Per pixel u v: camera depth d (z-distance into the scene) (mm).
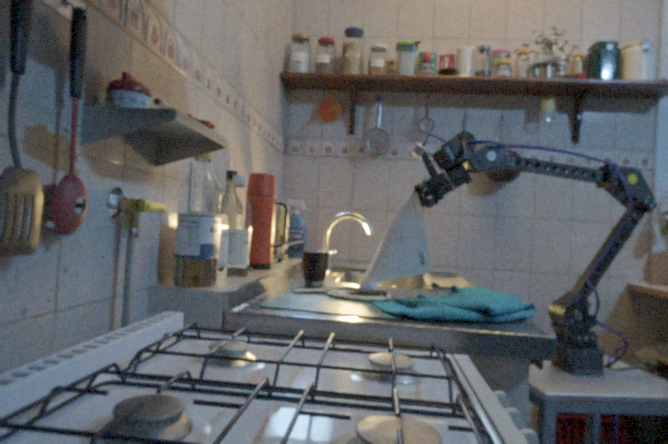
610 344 1977
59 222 622
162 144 942
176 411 445
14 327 597
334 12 2135
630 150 1986
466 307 991
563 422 1960
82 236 724
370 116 2106
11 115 542
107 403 517
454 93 2066
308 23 2146
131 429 425
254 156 1661
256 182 1404
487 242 2040
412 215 1256
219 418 494
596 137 2003
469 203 2052
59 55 651
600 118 2003
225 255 1112
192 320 933
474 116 2058
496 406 563
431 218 2068
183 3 1029
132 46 835
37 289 634
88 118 705
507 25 2053
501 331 882
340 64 2126
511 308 1011
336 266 2092
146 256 927
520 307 1042
